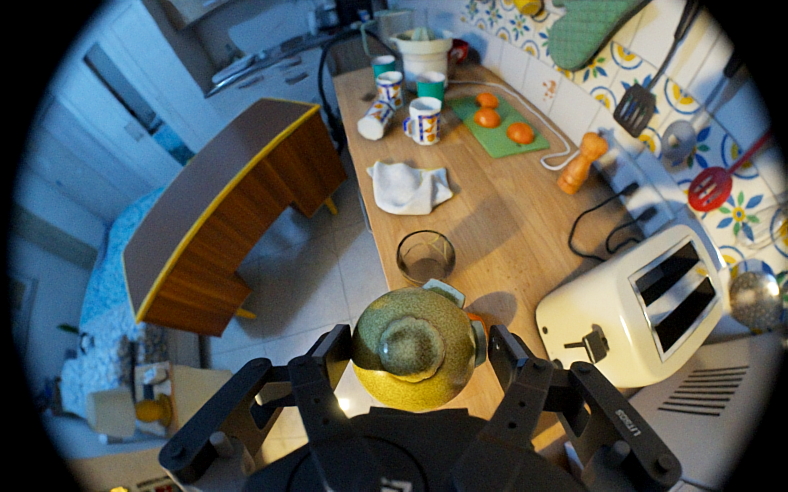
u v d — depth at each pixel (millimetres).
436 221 449
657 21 131
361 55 1382
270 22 1191
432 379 98
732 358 120
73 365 576
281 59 1207
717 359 149
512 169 483
